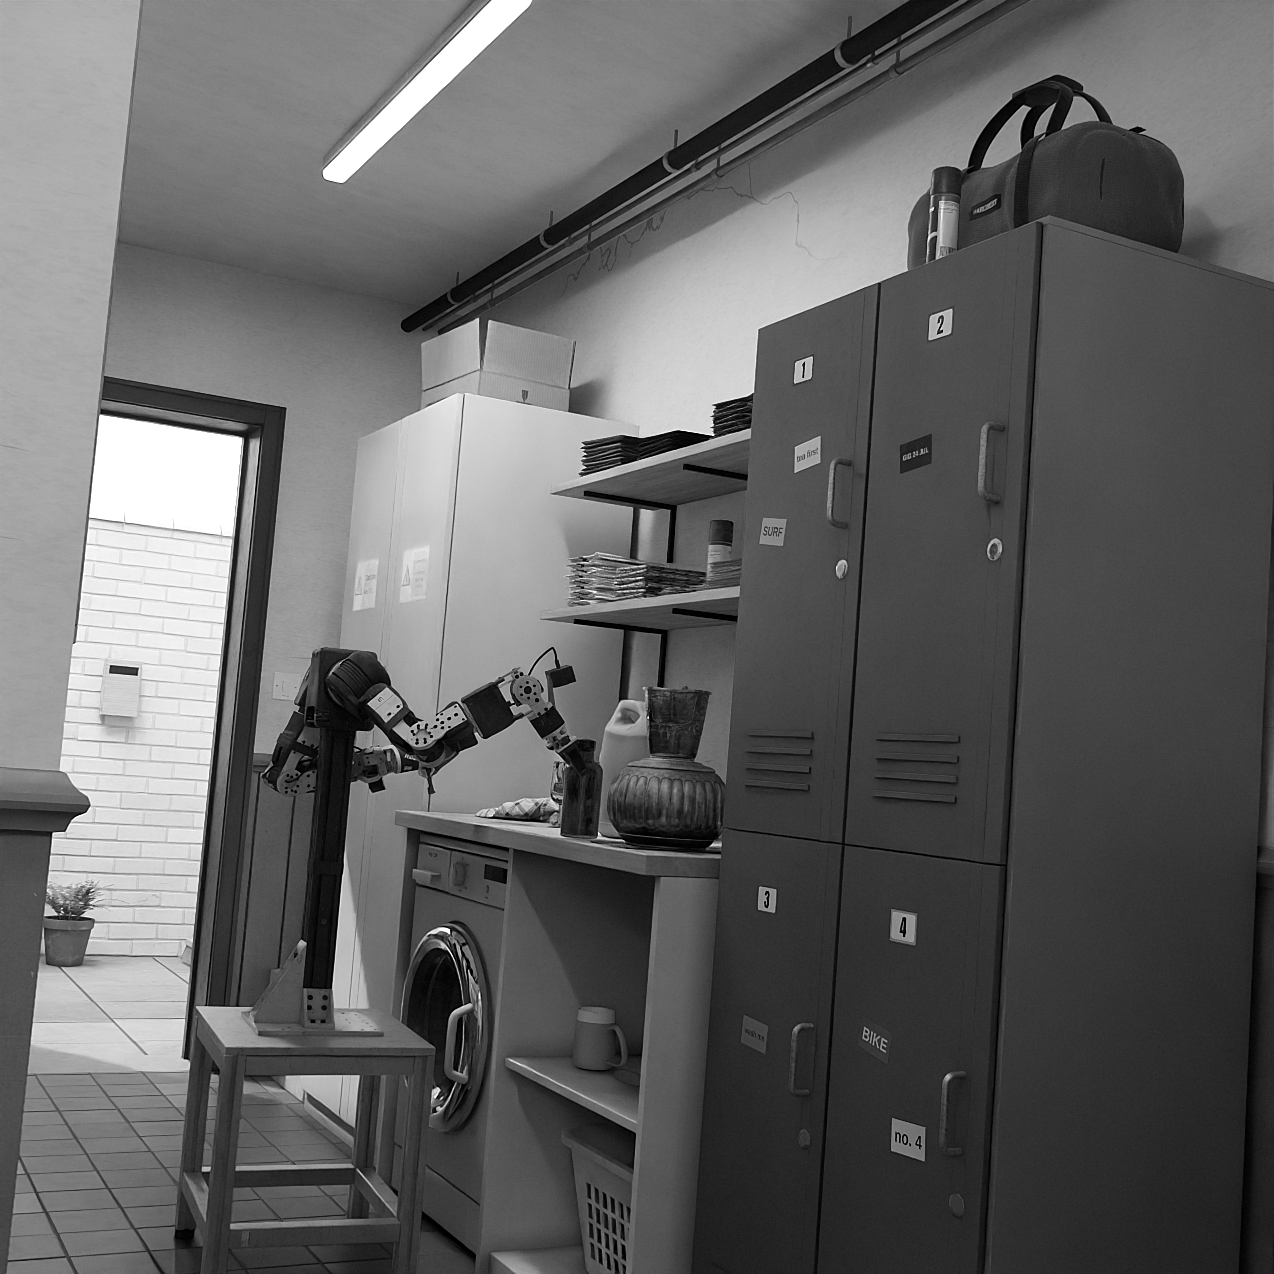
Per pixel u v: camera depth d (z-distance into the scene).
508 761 4.011
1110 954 2.175
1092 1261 2.140
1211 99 2.589
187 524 7.530
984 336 2.246
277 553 5.143
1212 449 2.302
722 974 2.682
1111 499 2.206
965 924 2.150
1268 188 2.465
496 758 3.996
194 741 7.510
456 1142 3.436
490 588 4.005
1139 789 2.211
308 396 5.210
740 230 3.916
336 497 5.242
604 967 3.349
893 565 2.378
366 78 3.593
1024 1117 2.094
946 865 2.198
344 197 4.385
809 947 2.466
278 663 5.131
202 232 4.785
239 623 5.113
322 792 3.232
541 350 4.324
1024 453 2.148
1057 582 2.154
